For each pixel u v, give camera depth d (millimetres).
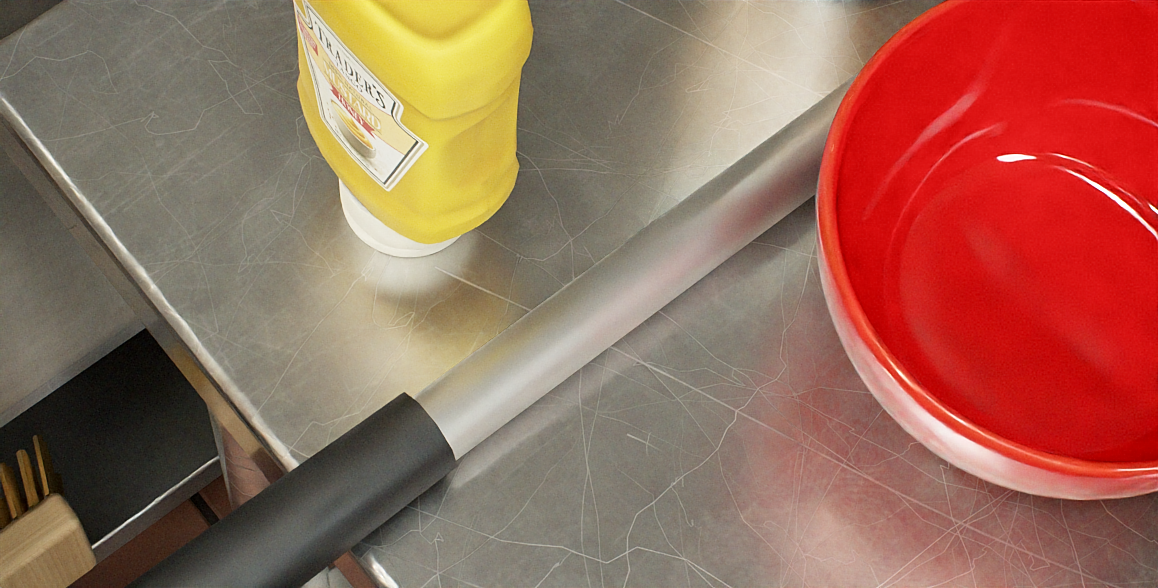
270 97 774
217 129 768
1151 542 733
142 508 1499
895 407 669
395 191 701
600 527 724
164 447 1515
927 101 725
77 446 1512
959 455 665
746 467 734
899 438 741
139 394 1528
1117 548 731
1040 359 734
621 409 739
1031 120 745
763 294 757
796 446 738
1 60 773
